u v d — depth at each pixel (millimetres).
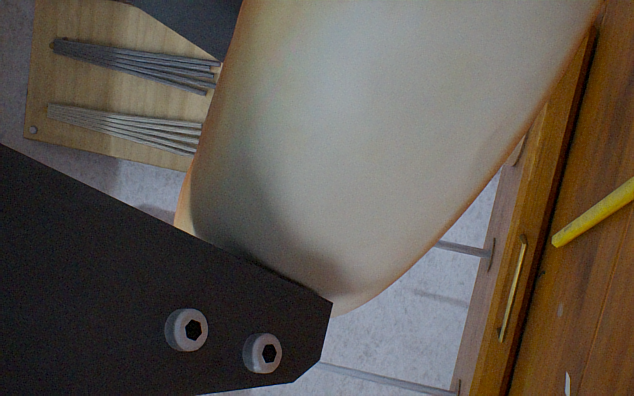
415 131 110
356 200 123
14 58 755
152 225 128
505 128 111
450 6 97
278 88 114
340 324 774
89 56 728
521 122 111
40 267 115
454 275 750
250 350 135
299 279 147
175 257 130
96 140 750
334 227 130
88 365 118
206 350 132
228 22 159
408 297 760
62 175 118
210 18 159
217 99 136
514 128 112
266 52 113
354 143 113
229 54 130
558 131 516
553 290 489
